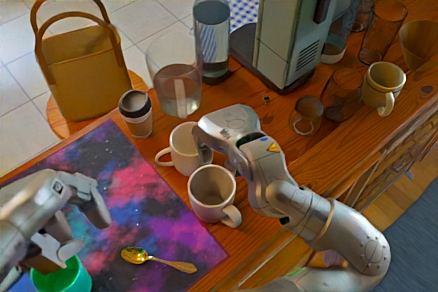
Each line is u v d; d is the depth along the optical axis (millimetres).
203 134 606
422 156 1906
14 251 367
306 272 513
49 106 1280
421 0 1189
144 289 744
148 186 856
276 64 921
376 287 1574
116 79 1165
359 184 1188
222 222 787
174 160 816
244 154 534
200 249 784
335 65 1048
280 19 826
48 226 504
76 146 908
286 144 917
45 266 434
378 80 980
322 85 1011
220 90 999
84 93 1157
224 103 978
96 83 1146
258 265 843
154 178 866
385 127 944
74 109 1190
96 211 490
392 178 1684
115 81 1168
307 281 500
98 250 782
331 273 515
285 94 994
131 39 2303
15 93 2085
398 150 1201
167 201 837
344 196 1105
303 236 540
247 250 785
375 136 930
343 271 524
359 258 526
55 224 503
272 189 519
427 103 985
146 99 842
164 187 855
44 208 409
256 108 971
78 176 473
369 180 1227
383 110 941
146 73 2167
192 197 732
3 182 858
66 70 1080
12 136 1944
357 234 530
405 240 1675
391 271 1608
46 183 419
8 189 434
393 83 960
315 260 1637
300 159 896
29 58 2217
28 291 364
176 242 791
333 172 879
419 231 1697
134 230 804
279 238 856
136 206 831
